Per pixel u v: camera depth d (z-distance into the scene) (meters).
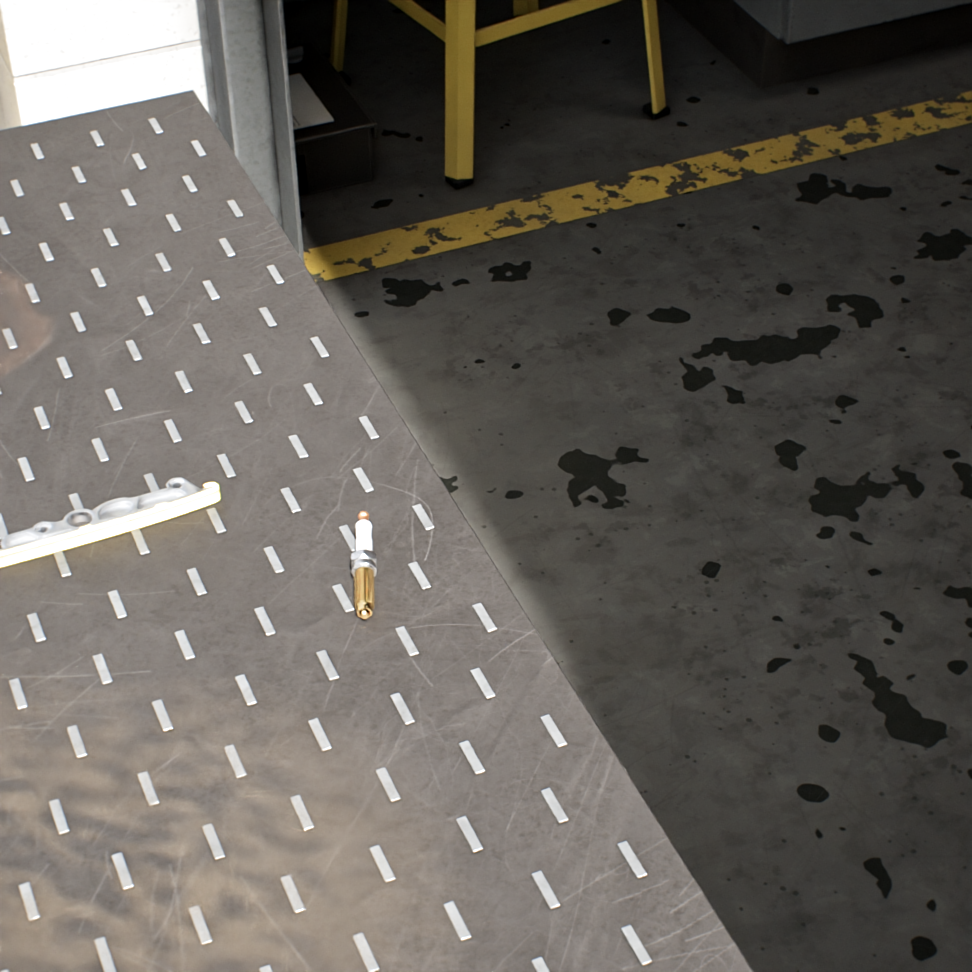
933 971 1.758
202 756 0.989
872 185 2.772
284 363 1.242
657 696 2.021
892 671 2.044
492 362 2.466
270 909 0.916
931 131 2.882
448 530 1.118
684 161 2.828
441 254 2.655
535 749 0.989
